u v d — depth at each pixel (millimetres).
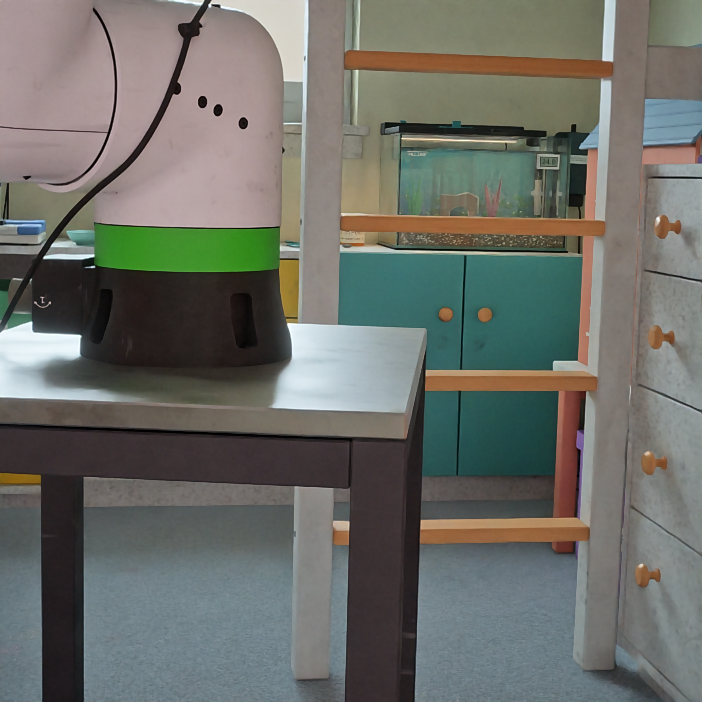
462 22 3378
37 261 892
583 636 2084
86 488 3024
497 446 3122
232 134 897
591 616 2076
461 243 3154
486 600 2431
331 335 1103
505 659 2133
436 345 3067
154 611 2322
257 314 927
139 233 901
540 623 2311
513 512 3082
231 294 912
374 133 3381
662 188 1908
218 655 2118
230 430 756
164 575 2531
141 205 897
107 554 2660
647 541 1957
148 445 763
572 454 2729
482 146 3428
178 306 901
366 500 755
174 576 2527
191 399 774
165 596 2406
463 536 2021
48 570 1201
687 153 2174
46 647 1210
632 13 1958
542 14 3406
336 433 751
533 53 3416
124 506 3043
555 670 2090
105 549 2694
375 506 755
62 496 1191
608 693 2001
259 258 927
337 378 869
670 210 1878
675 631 1851
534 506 3143
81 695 1237
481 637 2233
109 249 919
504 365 3098
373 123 3378
